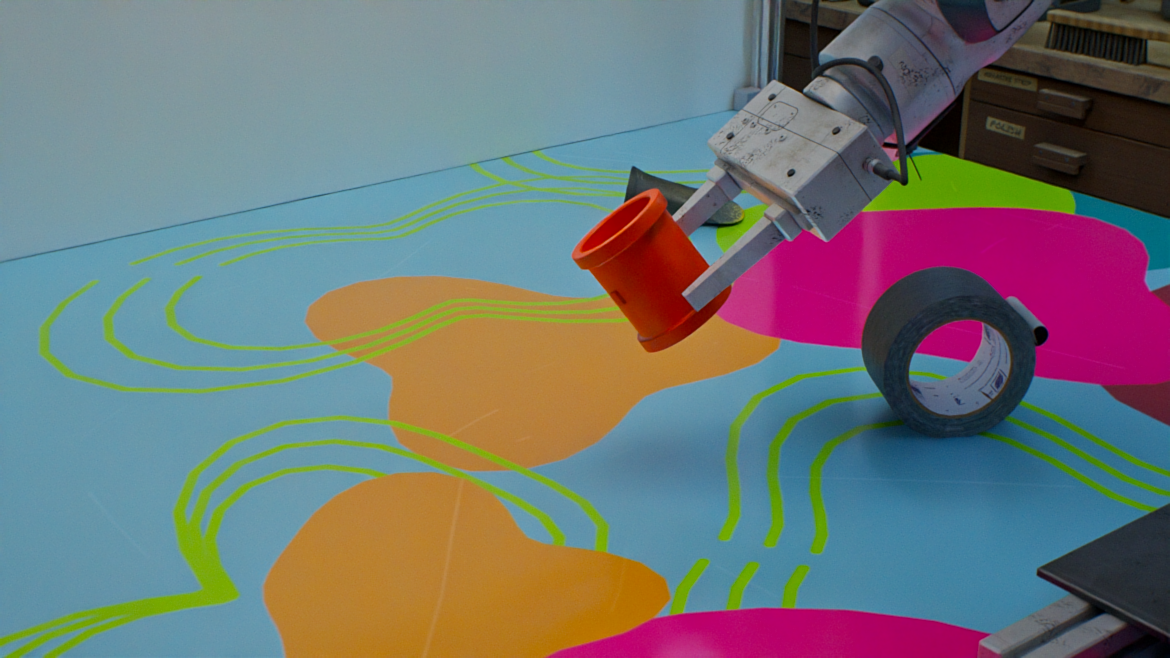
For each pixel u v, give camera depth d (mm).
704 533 1061
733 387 1276
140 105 1586
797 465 1151
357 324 1400
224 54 1624
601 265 1087
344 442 1187
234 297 1461
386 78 1748
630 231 1070
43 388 1278
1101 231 1625
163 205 1634
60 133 1546
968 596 988
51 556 1036
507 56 1836
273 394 1266
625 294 1093
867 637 946
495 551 1040
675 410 1236
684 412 1233
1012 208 1694
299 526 1071
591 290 1475
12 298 1461
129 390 1274
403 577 1010
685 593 992
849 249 1577
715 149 1152
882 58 1078
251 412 1235
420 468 1148
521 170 1828
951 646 938
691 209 1147
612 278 1089
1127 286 1480
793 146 1087
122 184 1600
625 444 1183
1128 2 3417
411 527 1069
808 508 1092
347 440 1190
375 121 1756
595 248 1080
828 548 1042
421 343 1360
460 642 943
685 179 1794
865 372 1302
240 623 962
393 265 1538
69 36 1523
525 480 1131
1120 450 1171
